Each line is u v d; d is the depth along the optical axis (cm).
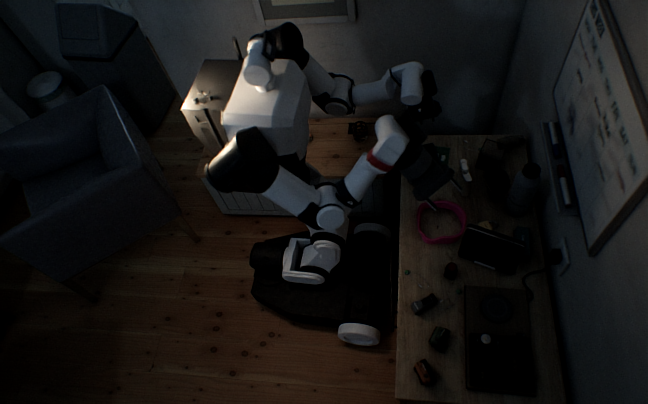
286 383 209.3
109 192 197.3
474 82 207.1
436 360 124.8
